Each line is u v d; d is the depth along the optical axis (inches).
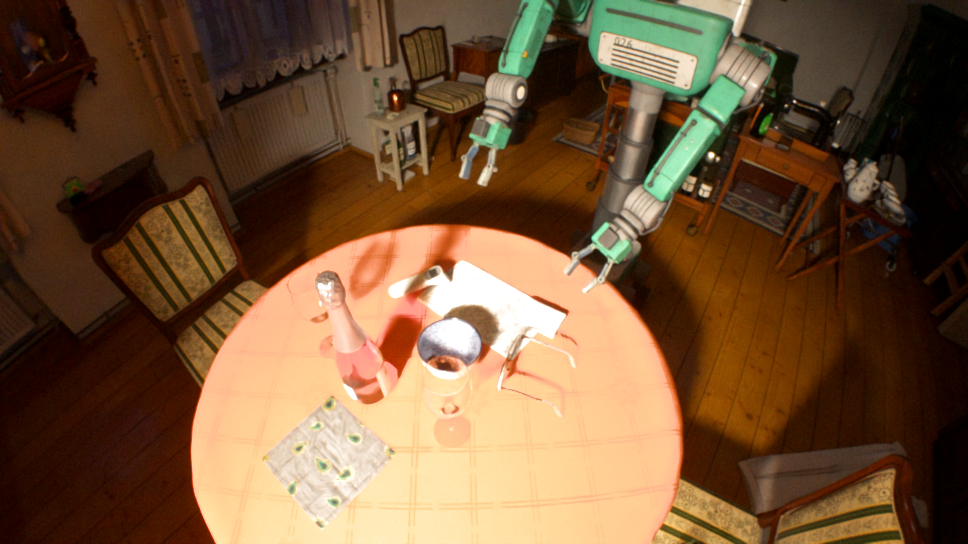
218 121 68.32
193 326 49.17
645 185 30.11
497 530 23.14
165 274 43.30
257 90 87.01
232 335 33.20
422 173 109.84
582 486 25.06
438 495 24.73
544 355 32.64
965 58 74.05
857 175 60.00
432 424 28.37
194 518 46.33
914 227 88.63
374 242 42.40
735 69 23.56
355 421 28.31
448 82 114.66
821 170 63.79
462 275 38.83
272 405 28.91
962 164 69.93
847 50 121.24
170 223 42.32
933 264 77.41
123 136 57.78
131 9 45.17
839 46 122.74
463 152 118.66
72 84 43.00
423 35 102.66
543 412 29.06
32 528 39.34
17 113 37.05
